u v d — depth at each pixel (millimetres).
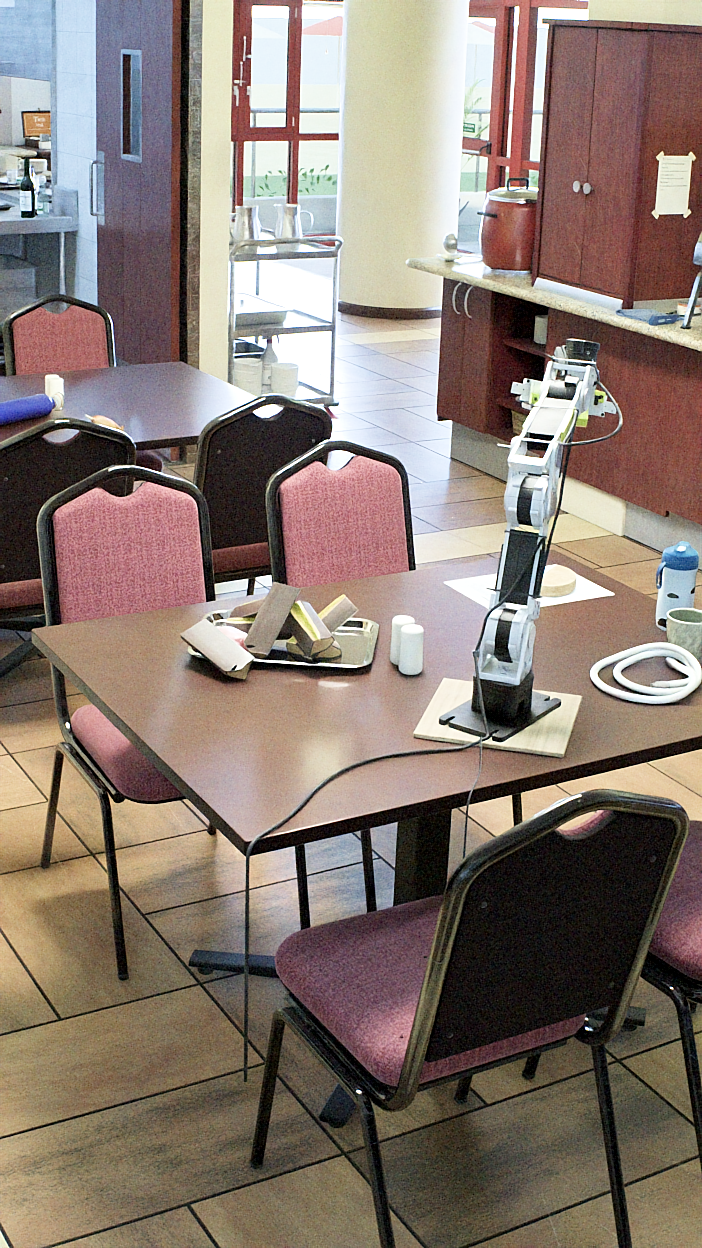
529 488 2741
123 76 7032
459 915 2125
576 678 3008
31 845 3876
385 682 2962
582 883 2224
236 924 3576
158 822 4010
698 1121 2667
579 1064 3126
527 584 2767
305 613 3042
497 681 2765
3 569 4092
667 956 2713
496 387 6909
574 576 3465
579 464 6437
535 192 6581
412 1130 2925
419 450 7457
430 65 10053
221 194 6772
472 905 2133
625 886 2279
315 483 3778
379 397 8442
